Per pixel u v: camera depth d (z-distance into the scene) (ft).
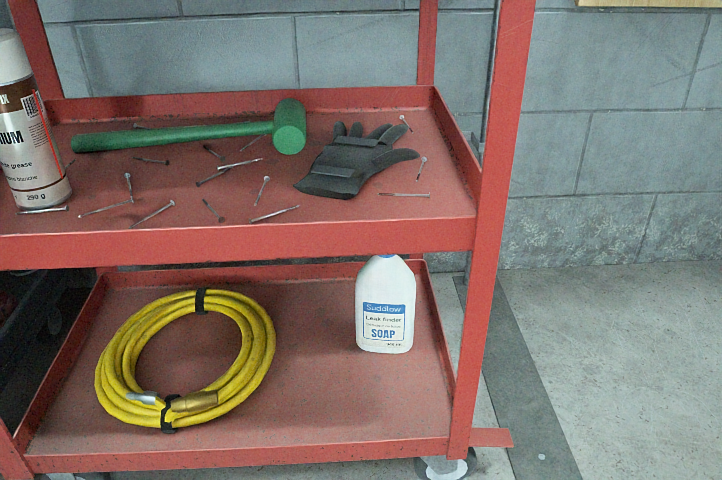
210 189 2.247
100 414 2.703
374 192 2.209
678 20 3.407
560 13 3.349
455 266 4.393
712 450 2.995
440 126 2.772
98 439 2.579
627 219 4.240
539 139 3.819
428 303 3.394
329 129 2.768
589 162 3.942
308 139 2.665
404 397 2.787
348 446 2.424
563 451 3.005
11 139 1.947
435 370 2.938
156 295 3.491
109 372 2.755
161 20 3.235
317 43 3.370
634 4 3.280
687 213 4.243
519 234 4.258
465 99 3.627
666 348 3.672
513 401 3.306
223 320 3.288
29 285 3.453
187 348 3.092
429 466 2.708
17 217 2.080
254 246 1.806
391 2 3.262
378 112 2.962
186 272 3.513
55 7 3.151
